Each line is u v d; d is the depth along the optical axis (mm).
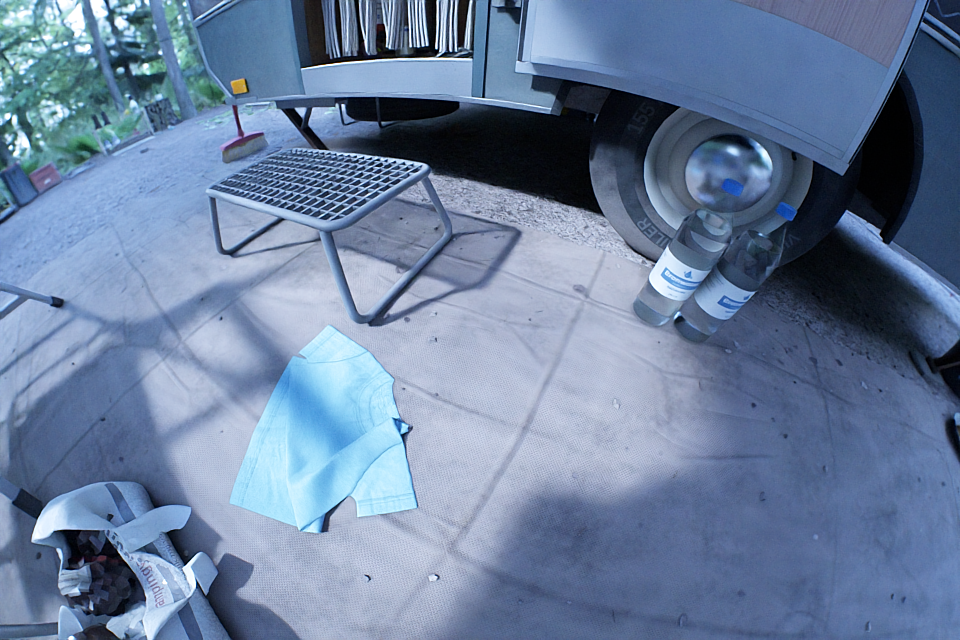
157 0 1585
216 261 619
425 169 533
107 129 2476
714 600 196
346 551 256
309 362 445
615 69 343
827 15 137
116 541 149
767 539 241
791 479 301
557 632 196
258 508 273
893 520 180
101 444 263
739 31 219
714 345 511
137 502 206
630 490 327
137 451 280
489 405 421
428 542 277
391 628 194
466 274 624
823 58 177
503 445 377
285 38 553
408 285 592
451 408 415
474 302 565
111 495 185
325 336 487
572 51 351
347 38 562
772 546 231
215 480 287
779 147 389
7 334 331
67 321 421
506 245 706
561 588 238
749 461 338
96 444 259
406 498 315
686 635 169
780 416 388
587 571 251
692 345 510
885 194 296
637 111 458
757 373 458
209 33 599
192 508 249
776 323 560
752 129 316
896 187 267
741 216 520
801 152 290
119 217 805
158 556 163
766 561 218
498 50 440
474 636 194
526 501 322
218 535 234
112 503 180
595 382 454
